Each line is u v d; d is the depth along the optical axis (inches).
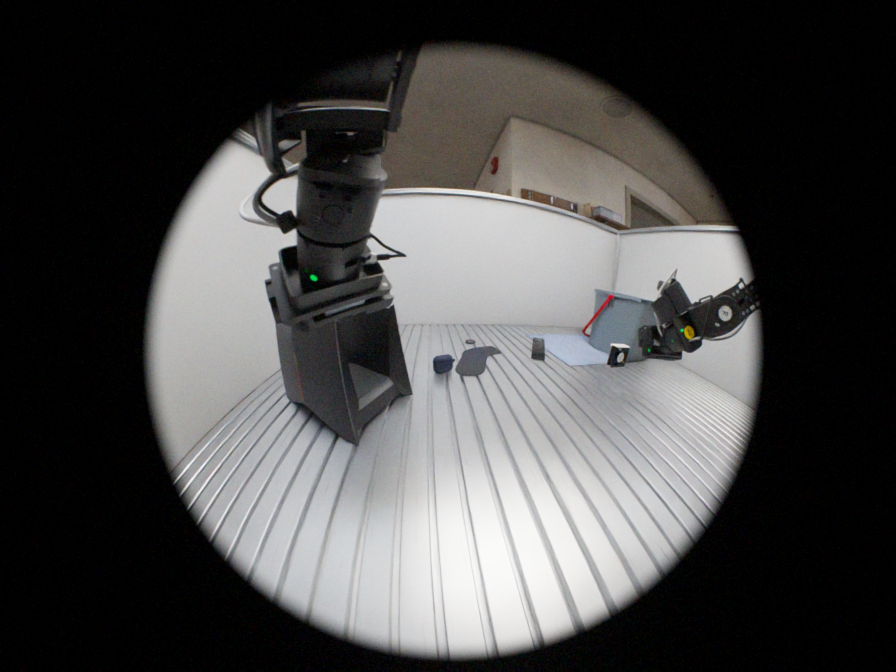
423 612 3.23
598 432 12.04
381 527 6.50
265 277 15.91
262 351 16.36
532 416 15.11
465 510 8.04
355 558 4.97
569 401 16.08
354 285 5.75
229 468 6.47
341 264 4.72
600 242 36.52
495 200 32.00
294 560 3.86
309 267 4.42
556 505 7.46
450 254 35.54
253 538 3.82
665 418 11.93
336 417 10.90
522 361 24.38
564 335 36.28
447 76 19.18
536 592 3.73
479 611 3.31
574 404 15.61
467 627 2.71
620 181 39.95
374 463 10.23
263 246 14.54
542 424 13.52
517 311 41.36
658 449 9.10
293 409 13.28
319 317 5.81
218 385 10.00
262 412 12.06
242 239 11.26
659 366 22.94
